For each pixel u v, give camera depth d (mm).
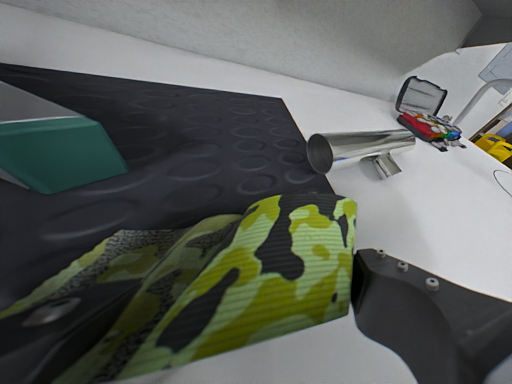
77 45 165
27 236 60
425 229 139
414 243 123
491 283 120
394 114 429
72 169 71
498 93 892
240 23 274
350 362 66
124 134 106
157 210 80
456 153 354
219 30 270
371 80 474
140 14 227
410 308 52
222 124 148
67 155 67
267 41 307
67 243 62
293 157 148
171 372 51
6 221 61
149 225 75
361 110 348
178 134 121
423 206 164
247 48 303
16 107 61
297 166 141
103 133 71
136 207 78
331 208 73
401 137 201
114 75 149
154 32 244
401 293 55
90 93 122
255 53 313
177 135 120
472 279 117
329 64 388
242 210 95
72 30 183
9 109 59
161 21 239
